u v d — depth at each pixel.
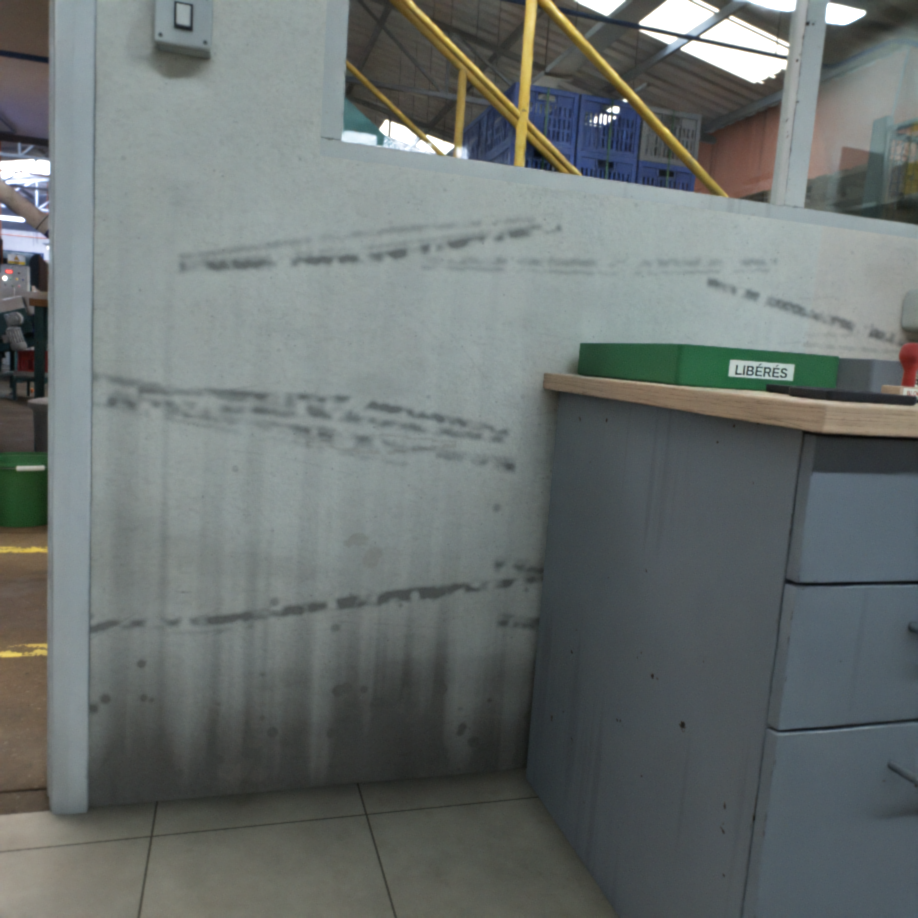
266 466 1.249
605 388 1.130
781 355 1.055
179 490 1.217
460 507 1.352
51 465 1.161
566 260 1.342
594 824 1.164
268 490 1.255
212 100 1.152
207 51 1.107
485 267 1.303
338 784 1.361
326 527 1.291
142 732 1.254
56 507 1.161
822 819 0.826
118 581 1.211
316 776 1.348
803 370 1.067
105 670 1.224
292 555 1.281
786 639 0.784
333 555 1.301
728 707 0.867
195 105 1.146
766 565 0.814
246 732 1.302
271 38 1.162
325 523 1.289
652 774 1.013
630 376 1.150
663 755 0.990
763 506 0.821
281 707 1.313
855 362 1.122
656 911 0.994
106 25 1.100
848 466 0.770
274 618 1.288
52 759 1.213
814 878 0.835
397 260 1.261
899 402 0.826
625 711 1.086
